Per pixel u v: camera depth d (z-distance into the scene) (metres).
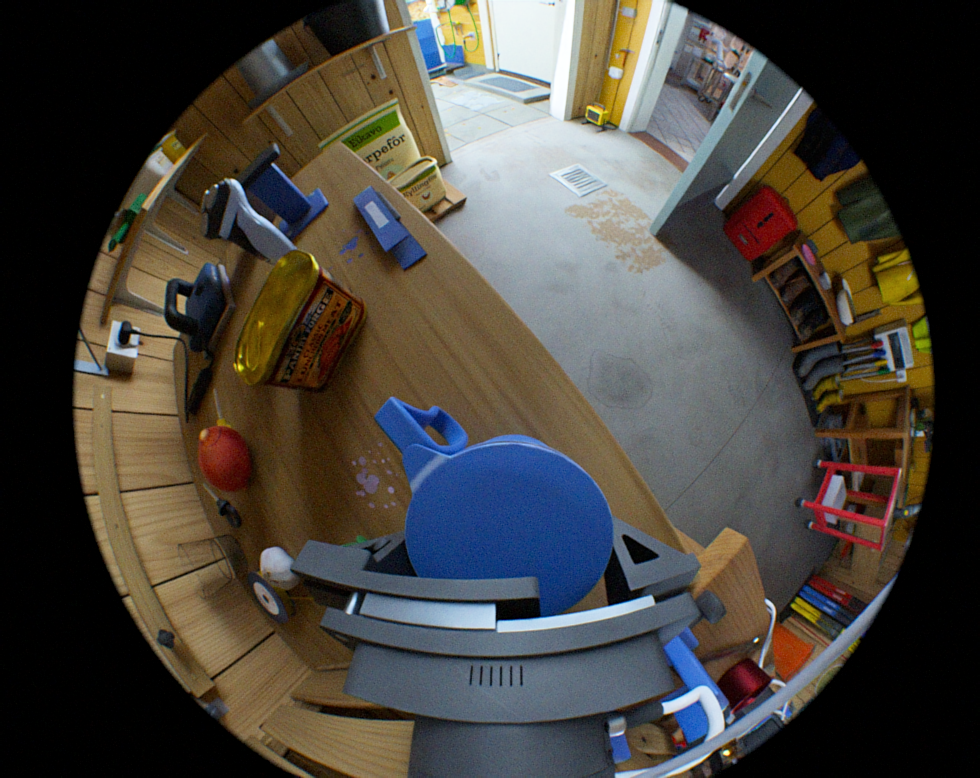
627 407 1.053
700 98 1.166
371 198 0.214
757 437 0.993
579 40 0.444
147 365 0.168
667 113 1.197
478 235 1.146
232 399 0.220
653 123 1.181
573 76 0.774
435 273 0.211
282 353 0.138
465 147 1.214
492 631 0.052
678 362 1.052
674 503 1.007
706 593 0.140
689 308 1.065
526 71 1.096
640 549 0.092
